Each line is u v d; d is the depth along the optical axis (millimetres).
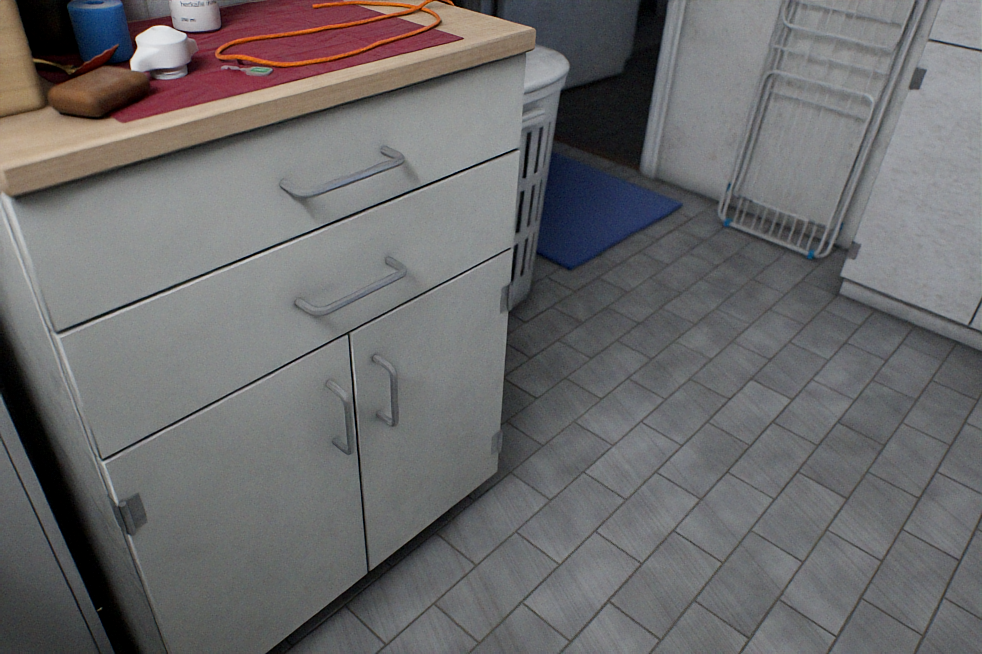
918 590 1290
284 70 731
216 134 649
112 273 645
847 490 1470
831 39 2057
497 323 1142
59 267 609
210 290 727
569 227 2281
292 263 790
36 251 590
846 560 1334
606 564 1304
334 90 721
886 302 1978
